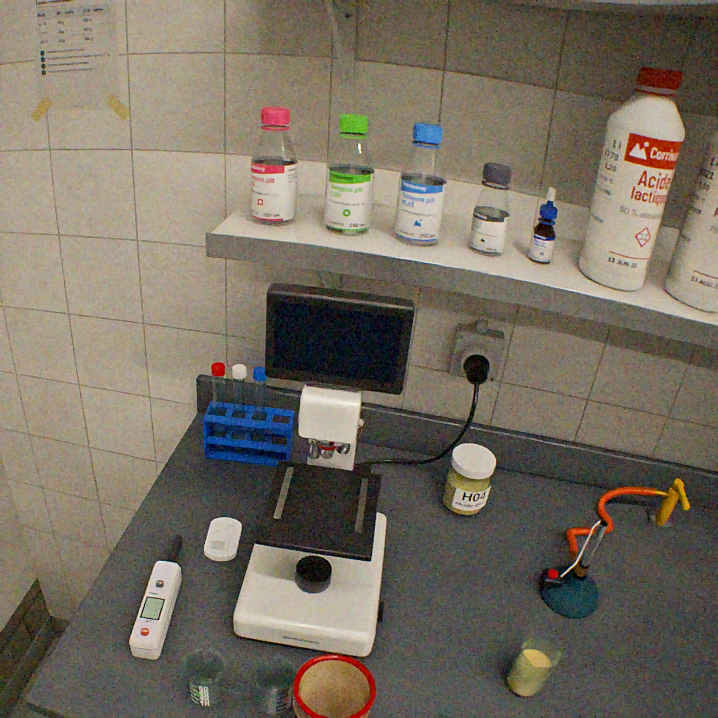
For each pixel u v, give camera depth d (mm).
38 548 1580
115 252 1030
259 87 811
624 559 856
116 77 852
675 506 945
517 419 989
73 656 740
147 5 776
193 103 849
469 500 914
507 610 794
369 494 730
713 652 710
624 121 564
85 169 956
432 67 729
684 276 631
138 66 834
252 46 778
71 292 1101
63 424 1294
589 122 702
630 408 911
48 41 839
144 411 1210
